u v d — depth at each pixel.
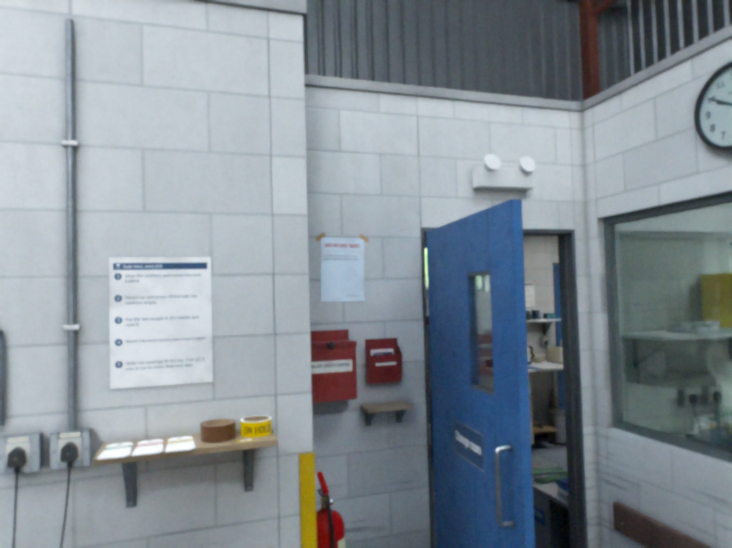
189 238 1.696
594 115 2.820
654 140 2.453
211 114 1.733
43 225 1.574
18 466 1.468
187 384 1.676
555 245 6.522
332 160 2.473
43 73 1.591
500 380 1.844
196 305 1.691
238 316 1.732
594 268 2.838
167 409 1.655
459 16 6.408
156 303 1.655
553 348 6.131
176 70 1.706
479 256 1.992
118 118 1.648
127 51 1.664
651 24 6.743
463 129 2.686
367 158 2.525
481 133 2.716
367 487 2.457
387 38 6.098
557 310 6.492
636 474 2.586
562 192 2.850
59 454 1.521
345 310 2.461
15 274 1.547
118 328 1.620
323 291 2.432
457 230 2.195
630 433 2.655
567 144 2.873
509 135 2.766
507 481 1.808
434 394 2.507
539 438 6.257
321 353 2.296
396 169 2.567
